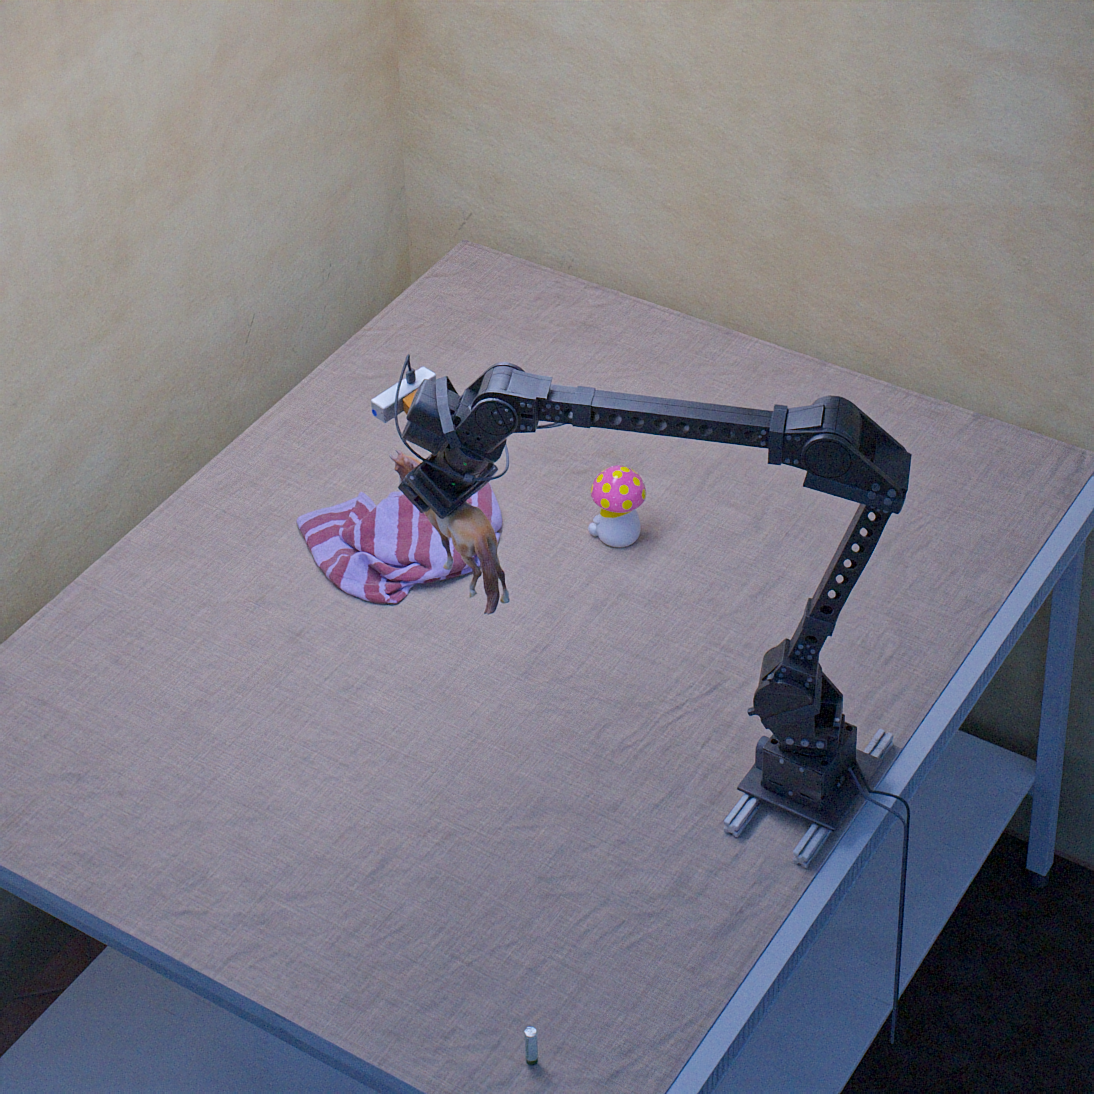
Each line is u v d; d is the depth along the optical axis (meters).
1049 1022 4.072
